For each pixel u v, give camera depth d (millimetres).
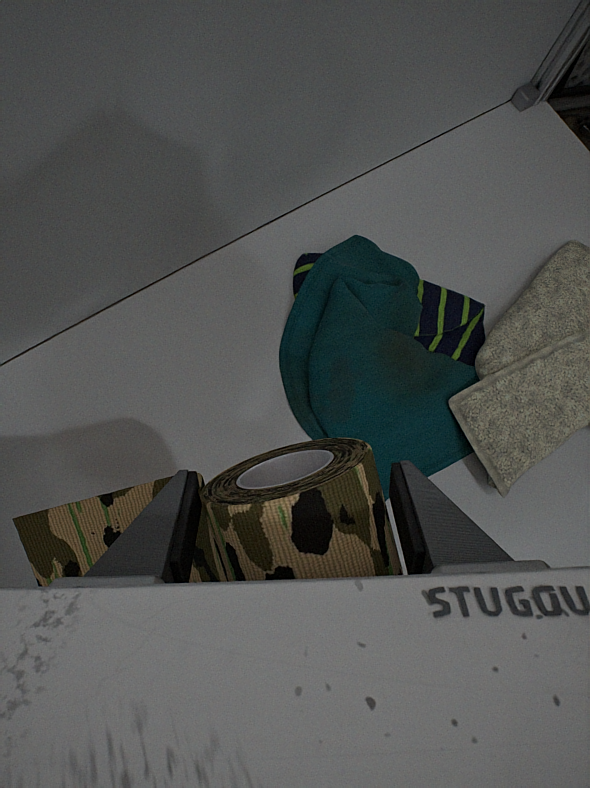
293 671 54
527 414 431
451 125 524
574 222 515
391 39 357
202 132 335
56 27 224
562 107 1486
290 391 450
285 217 492
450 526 99
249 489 108
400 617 59
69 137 280
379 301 450
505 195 517
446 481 443
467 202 511
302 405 447
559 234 510
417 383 450
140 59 262
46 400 435
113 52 250
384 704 51
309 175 456
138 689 53
